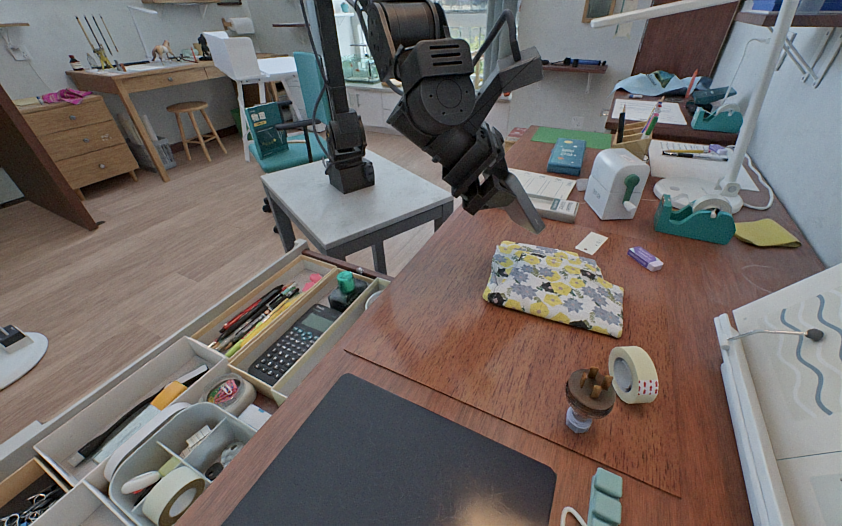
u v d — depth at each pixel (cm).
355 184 92.2
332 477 29.1
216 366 49.0
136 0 270.4
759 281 51.4
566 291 47.1
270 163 179.7
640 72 164.1
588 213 68.7
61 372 127.6
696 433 33.5
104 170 245.6
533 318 45.7
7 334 129.2
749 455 27.1
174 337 52.4
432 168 281.2
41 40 231.8
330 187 95.0
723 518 28.0
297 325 58.9
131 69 242.6
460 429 32.2
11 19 218.6
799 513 24.7
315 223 79.3
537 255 54.7
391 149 319.7
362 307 61.2
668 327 44.4
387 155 307.1
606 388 30.2
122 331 143.5
